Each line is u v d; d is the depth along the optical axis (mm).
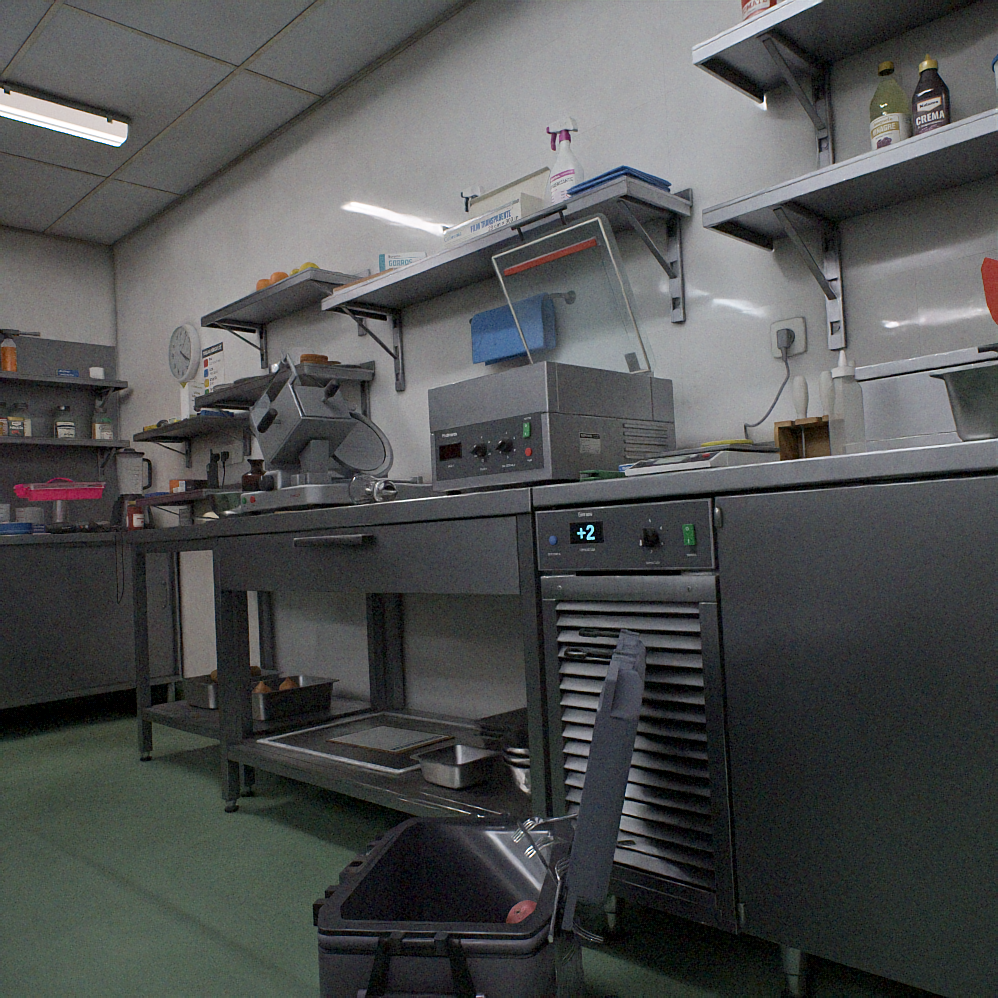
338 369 3158
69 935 1859
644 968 1594
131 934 1848
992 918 1154
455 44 2937
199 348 4262
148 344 4694
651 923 1774
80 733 3987
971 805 1171
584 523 1637
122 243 4925
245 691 2840
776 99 2121
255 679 3393
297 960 1694
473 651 2908
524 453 1909
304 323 3611
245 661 2847
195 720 3099
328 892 1294
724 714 1442
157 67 3192
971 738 1170
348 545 2201
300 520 2335
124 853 2352
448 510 1912
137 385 4802
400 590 2054
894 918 1244
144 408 4740
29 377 4428
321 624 3547
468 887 1566
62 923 1922
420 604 3100
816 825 1325
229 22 2943
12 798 2955
